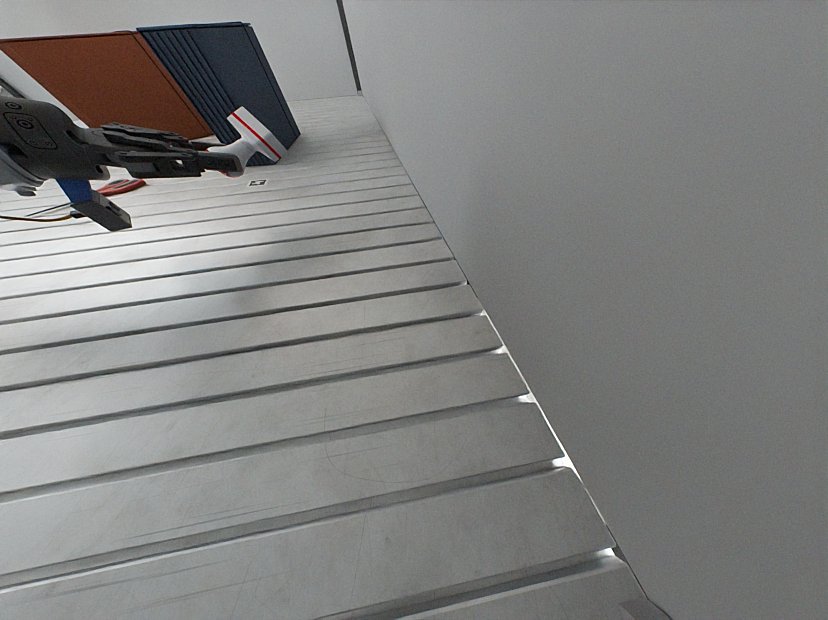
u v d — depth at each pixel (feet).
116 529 0.537
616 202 0.300
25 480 0.606
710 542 0.300
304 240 1.229
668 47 0.216
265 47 3.054
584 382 0.451
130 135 0.849
